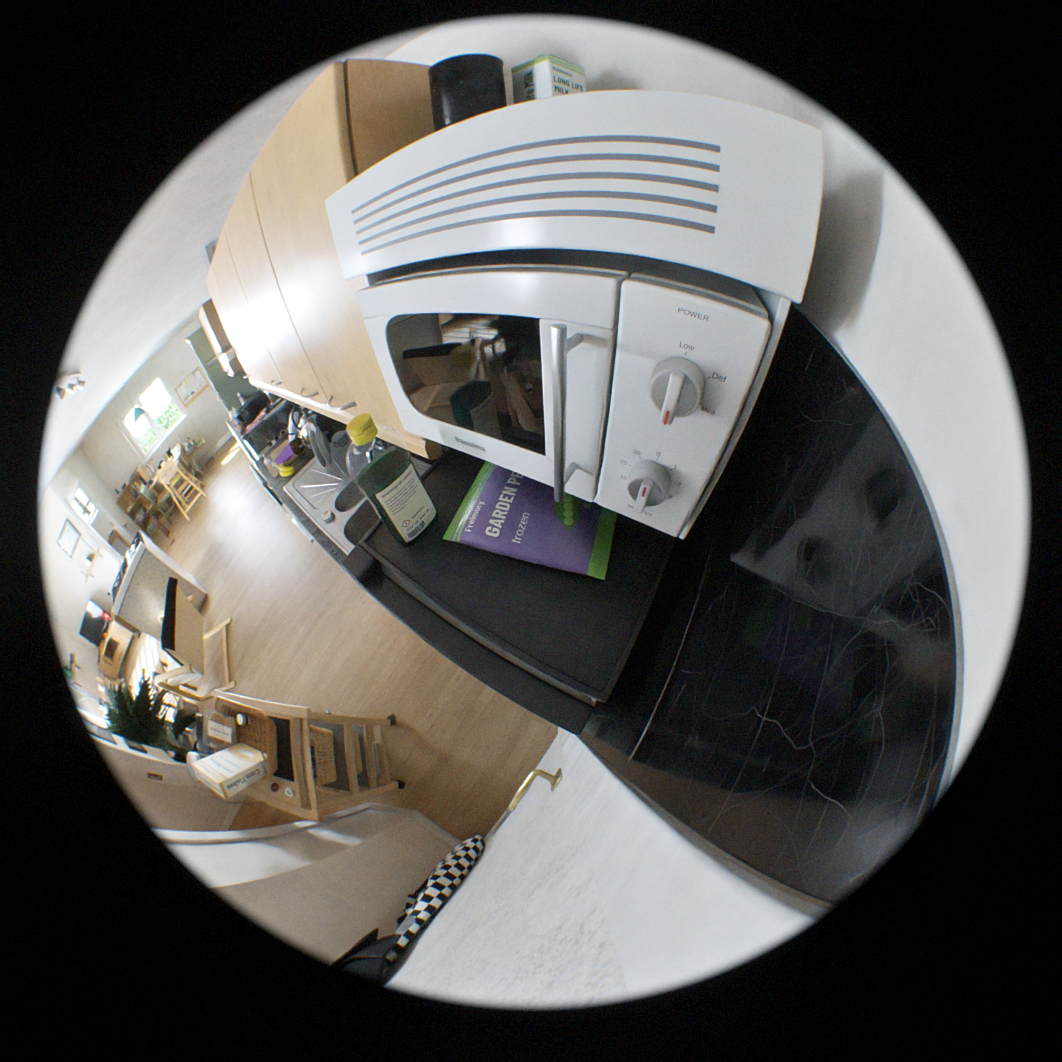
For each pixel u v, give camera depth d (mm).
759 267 99
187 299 989
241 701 637
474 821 988
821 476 113
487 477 501
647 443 247
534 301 199
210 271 475
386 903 275
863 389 76
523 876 180
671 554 671
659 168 82
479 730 1322
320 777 676
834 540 87
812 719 54
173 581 1037
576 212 127
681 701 182
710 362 165
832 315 114
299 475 1269
